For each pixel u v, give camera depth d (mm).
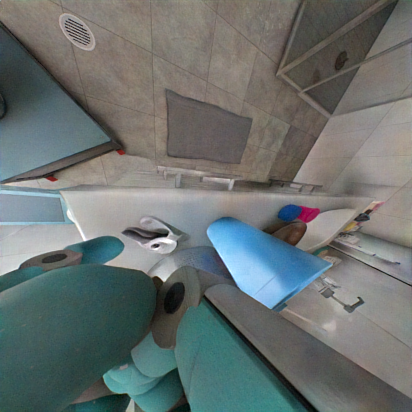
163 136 727
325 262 76
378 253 745
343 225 516
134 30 491
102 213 90
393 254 755
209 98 718
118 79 542
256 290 73
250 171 1172
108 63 508
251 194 158
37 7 395
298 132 1151
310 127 1179
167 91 619
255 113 881
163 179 309
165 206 108
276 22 656
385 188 957
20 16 391
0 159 361
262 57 715
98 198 83
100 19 449
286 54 740
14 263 399
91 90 528
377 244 871
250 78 749
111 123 608
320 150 1297
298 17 668
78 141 406
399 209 909
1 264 390
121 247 86
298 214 200
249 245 91
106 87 540
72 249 66
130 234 93
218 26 578
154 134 704
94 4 430
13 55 287
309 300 392
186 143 794
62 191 76
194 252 147
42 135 369
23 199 491
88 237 95
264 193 184
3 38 272
